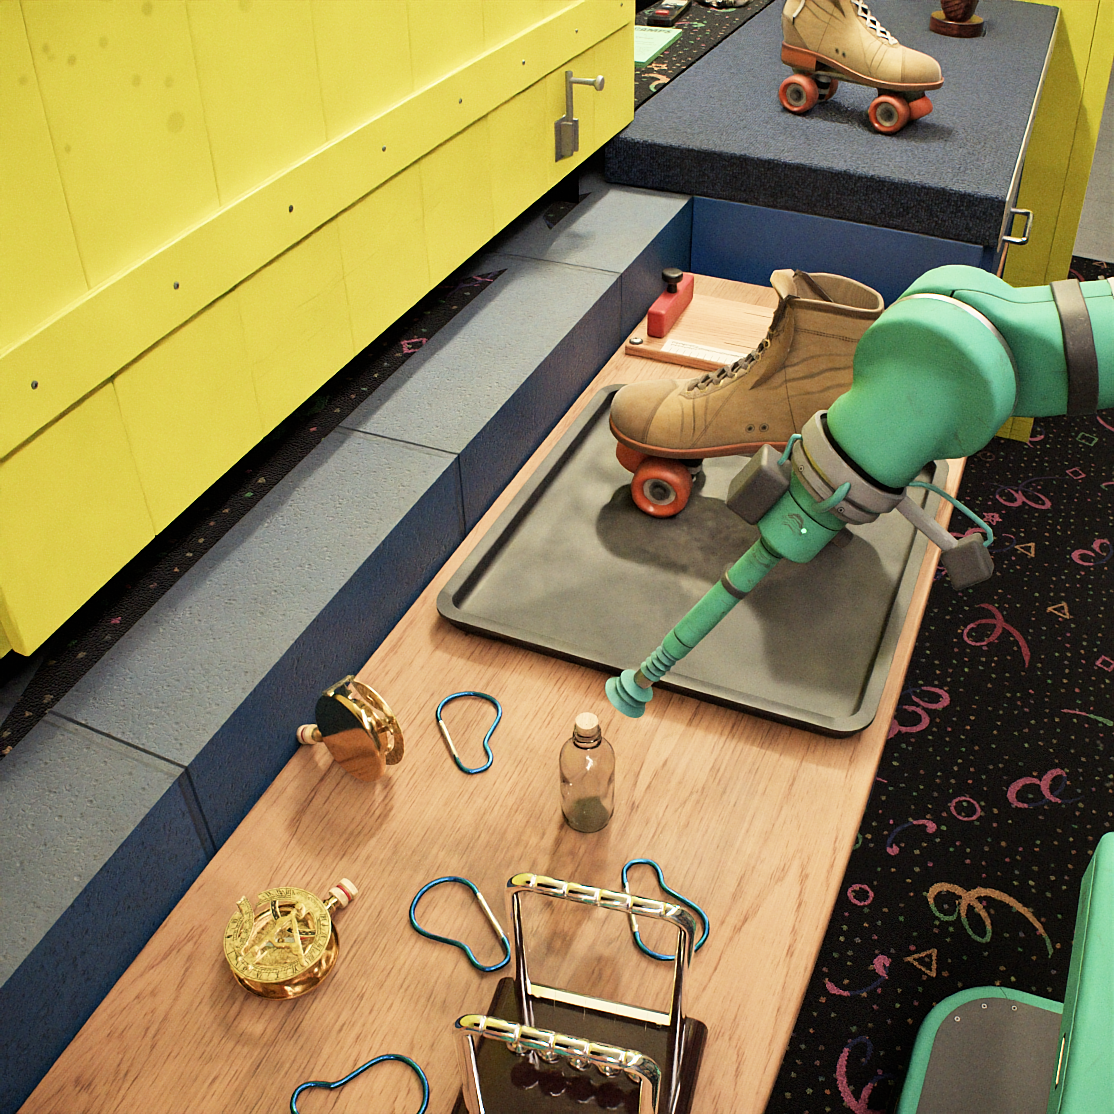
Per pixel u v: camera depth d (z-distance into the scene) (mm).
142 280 761
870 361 617
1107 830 1899
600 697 954
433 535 1061
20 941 672
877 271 1490
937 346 580
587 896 635
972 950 1733
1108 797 1954
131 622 896
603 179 1589
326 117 918
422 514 1030
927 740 2073
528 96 1245
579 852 835
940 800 1966
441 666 985
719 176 1501
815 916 787
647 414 1077
